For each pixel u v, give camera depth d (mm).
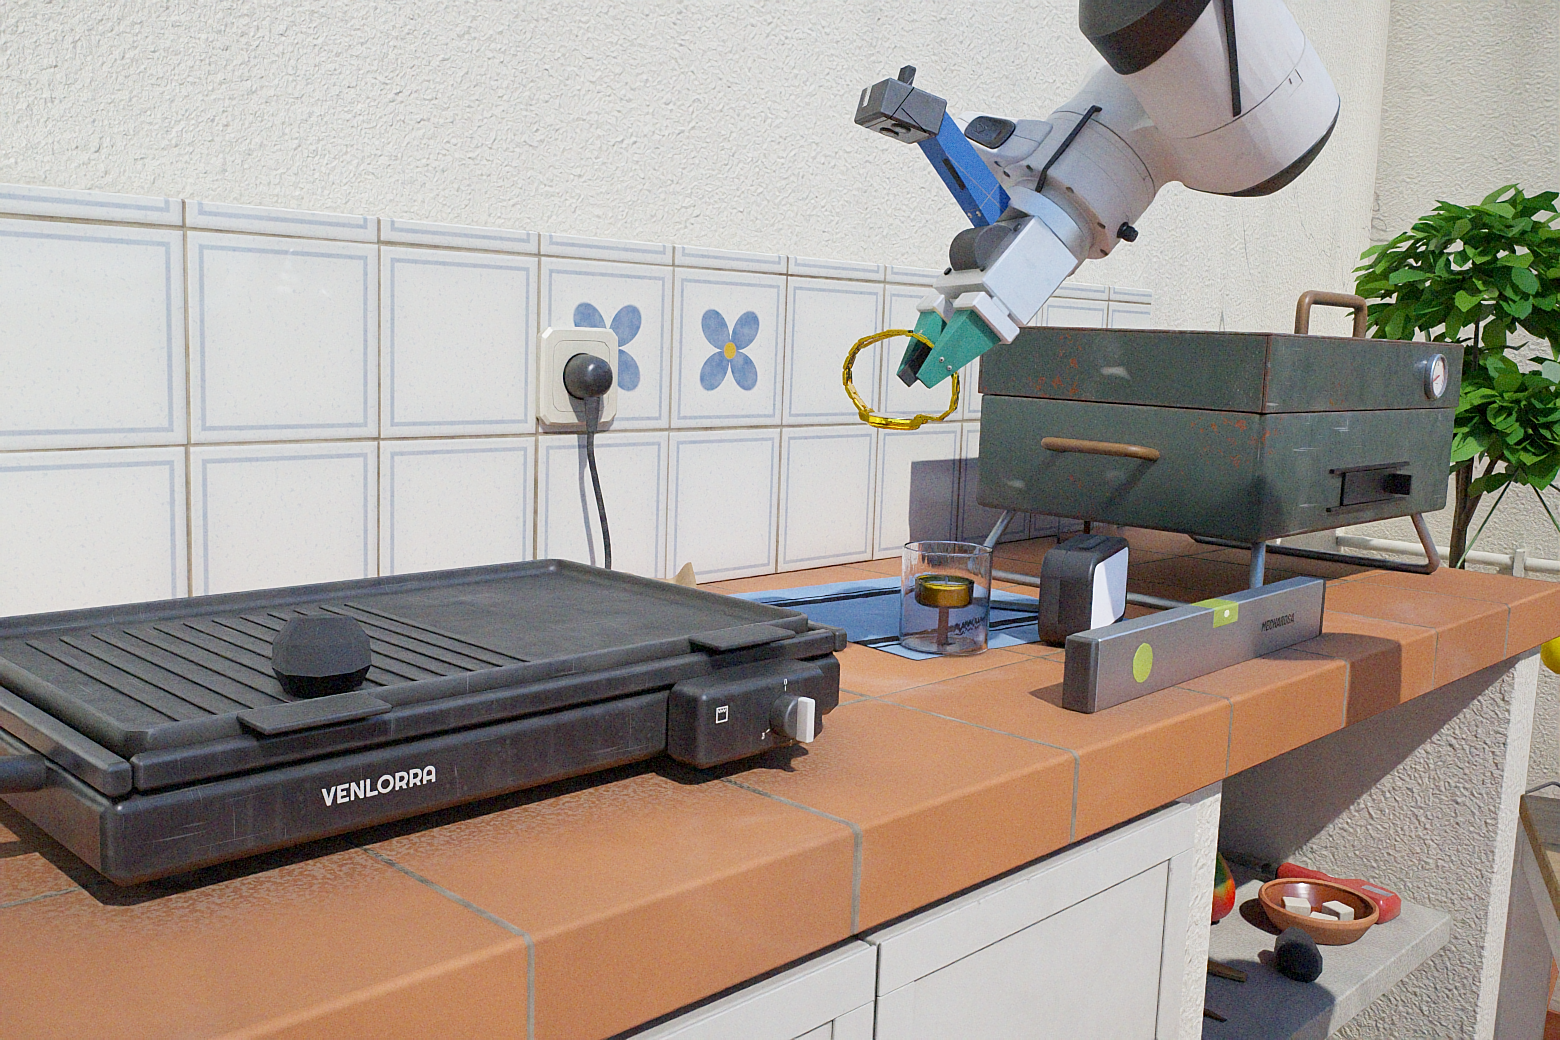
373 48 1076
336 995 511
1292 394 1269
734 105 1347
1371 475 1410
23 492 920
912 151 1541
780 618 879
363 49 1070
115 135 950
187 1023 486
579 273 1220
